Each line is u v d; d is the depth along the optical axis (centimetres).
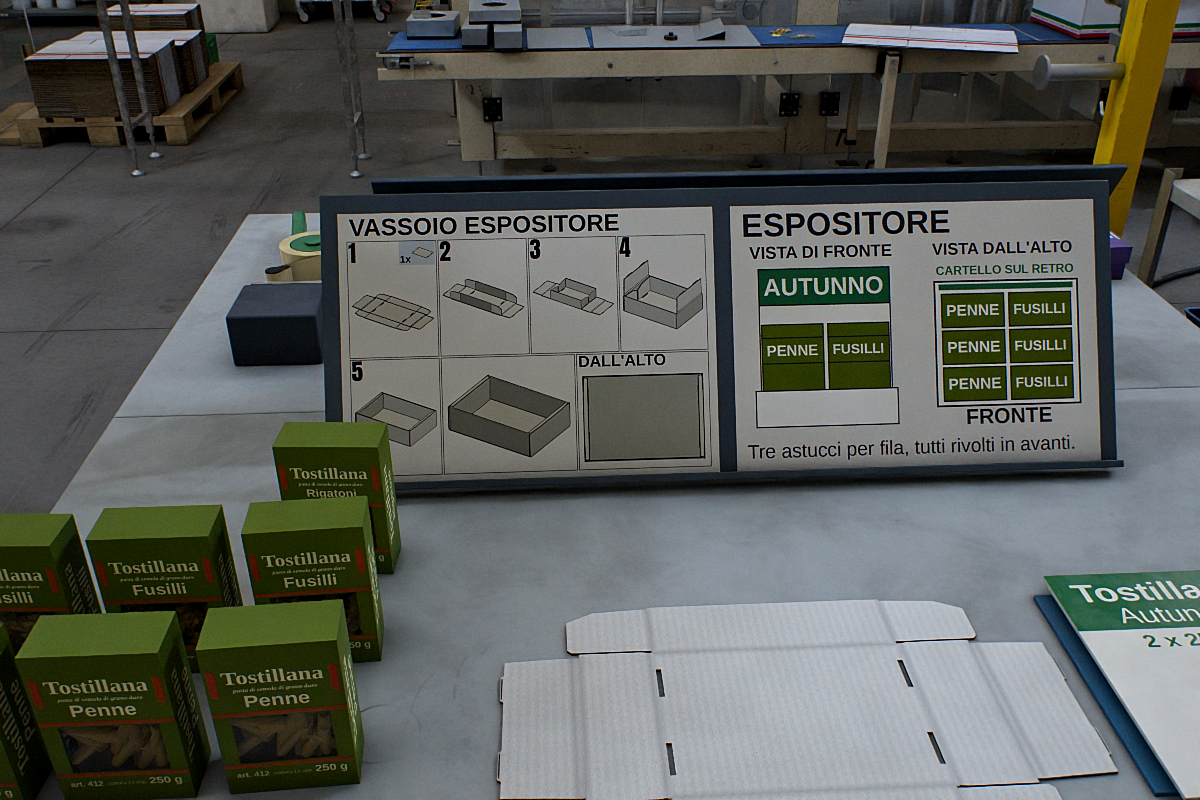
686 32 424.9
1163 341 155.1
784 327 123.5
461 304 121.9
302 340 147.6
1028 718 92.2
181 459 128.5
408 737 90.9
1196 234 428.4
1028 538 114.6
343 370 121.3
